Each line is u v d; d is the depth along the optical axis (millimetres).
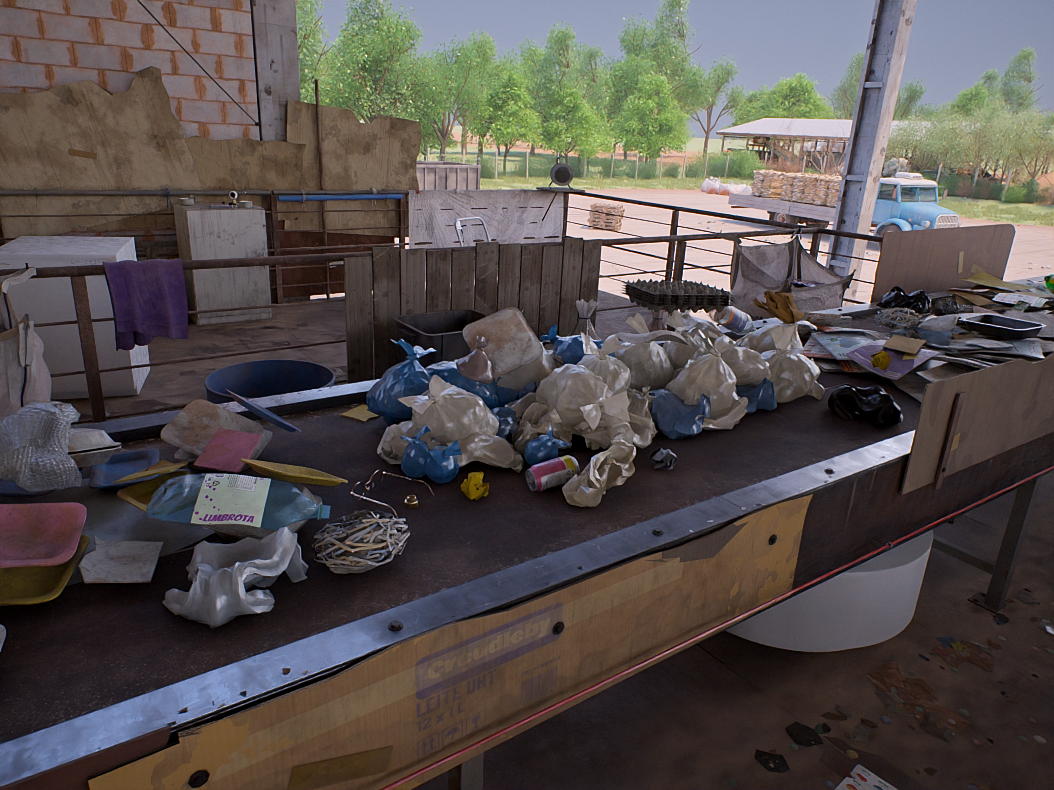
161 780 1023
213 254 6042
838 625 2493
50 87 5621
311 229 7005
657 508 1767
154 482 1615
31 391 2723
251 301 6327
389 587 1415
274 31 6366
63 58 5614
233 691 1096
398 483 1821
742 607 1773
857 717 2337
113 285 3209
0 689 1128
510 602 1337
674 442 2150
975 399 2177
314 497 1630
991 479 2473
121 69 5836
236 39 6224
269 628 1287
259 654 1173
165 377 4939
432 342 3650
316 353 5603
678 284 2630
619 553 1504
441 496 1769
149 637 1251
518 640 1354
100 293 4292
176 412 2083
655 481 1903
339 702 1160
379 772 1251
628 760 2130
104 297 4305
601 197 8001
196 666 1192
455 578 1454
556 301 4639
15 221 5689
